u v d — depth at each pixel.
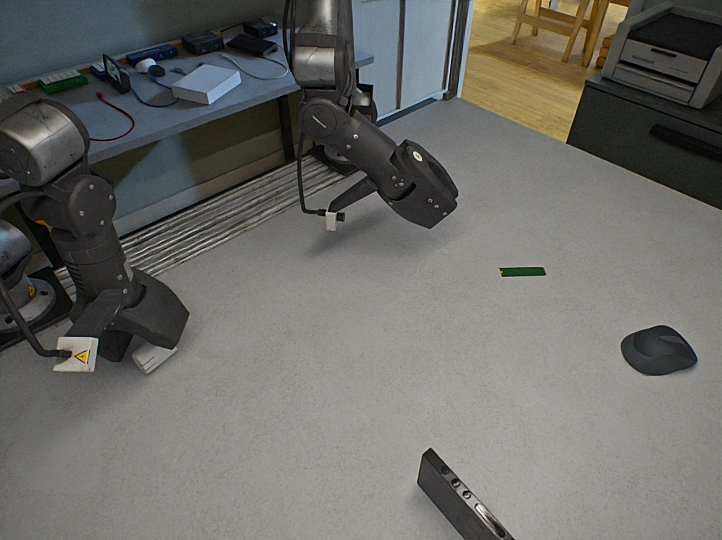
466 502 0.501
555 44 3.940
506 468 0.610
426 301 0.809
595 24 3.418
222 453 0.623
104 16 1.739
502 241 0.917
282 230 0.939
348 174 1.037
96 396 0.682
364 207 0.991
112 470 0.608
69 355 0.503
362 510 0.574
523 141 1.178
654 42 1.591
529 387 0.693
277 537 0.553
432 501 0.579
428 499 0.583
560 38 4.036
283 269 0.863
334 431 0.645
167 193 2.286
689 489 0.592
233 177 2.481
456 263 0.874
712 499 0.583
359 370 0.713
